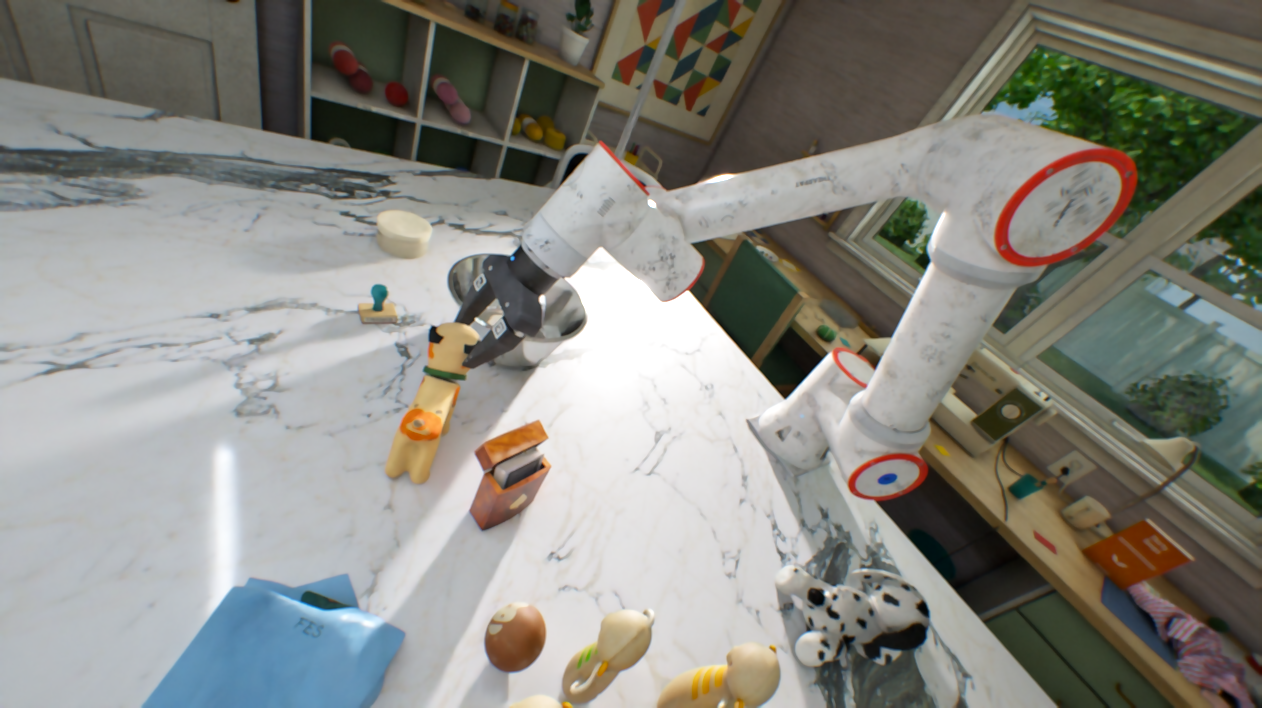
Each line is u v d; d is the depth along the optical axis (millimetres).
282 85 1771
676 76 2515
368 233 875
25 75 1271
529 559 541
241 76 1503
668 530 657
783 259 2483
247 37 1448
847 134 2353
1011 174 435
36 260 558
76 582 372
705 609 589
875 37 2225
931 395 609
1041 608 1336
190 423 496
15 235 571
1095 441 1664
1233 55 1408
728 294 1957
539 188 1396
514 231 1126
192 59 1418
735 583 638
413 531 510
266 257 720
